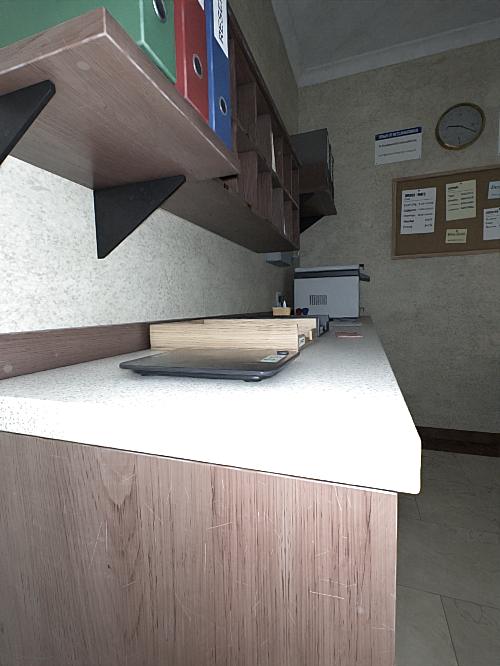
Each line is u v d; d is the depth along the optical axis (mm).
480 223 2128
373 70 2262
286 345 612
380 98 2264
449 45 2096
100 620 327
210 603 280
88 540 322
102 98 350
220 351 523
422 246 2251
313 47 2152
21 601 366
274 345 619
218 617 279
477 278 2174
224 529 268
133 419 289
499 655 903
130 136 428
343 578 238
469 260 2179
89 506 317
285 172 1302
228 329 648
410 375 2367
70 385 388
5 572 371
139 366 411
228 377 383
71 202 575
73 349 542
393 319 2369
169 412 279
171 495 283
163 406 296
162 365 407
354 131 2338
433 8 1887
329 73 2342
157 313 815
